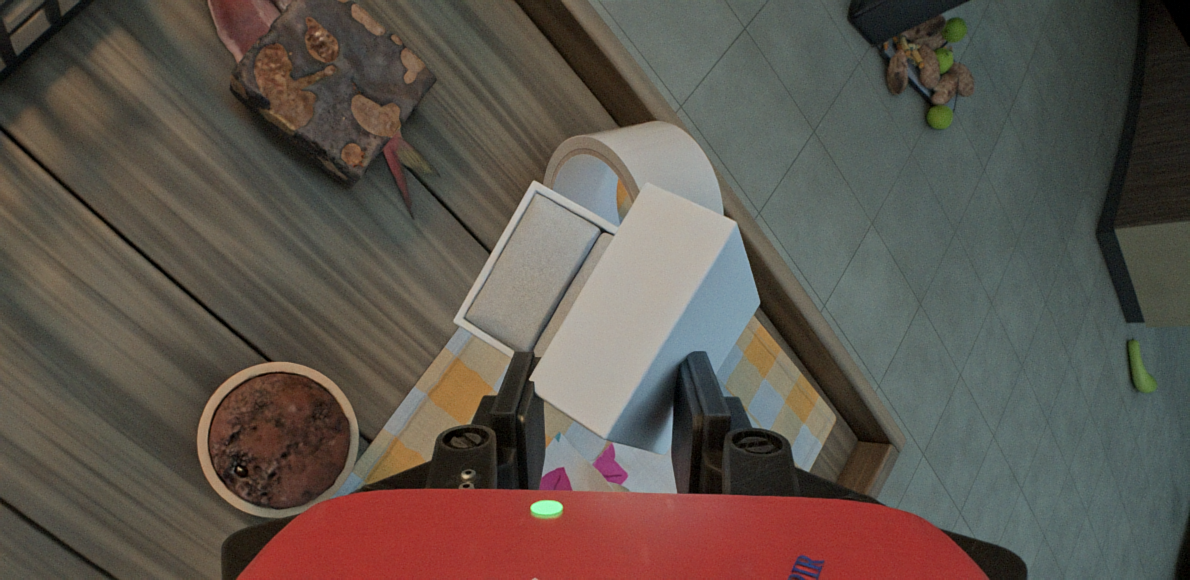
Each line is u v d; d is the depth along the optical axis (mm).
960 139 1820
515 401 135
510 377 147
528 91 367
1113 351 2455
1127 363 2547
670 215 139
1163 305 2330
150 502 288
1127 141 2463
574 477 386
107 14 267
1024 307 2034
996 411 1962
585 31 351
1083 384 2301
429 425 347
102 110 269
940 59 1633
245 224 301
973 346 1878
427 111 340
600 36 353
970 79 1721
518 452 135
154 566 289
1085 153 2288
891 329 1674
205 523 299
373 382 333
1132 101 2564
